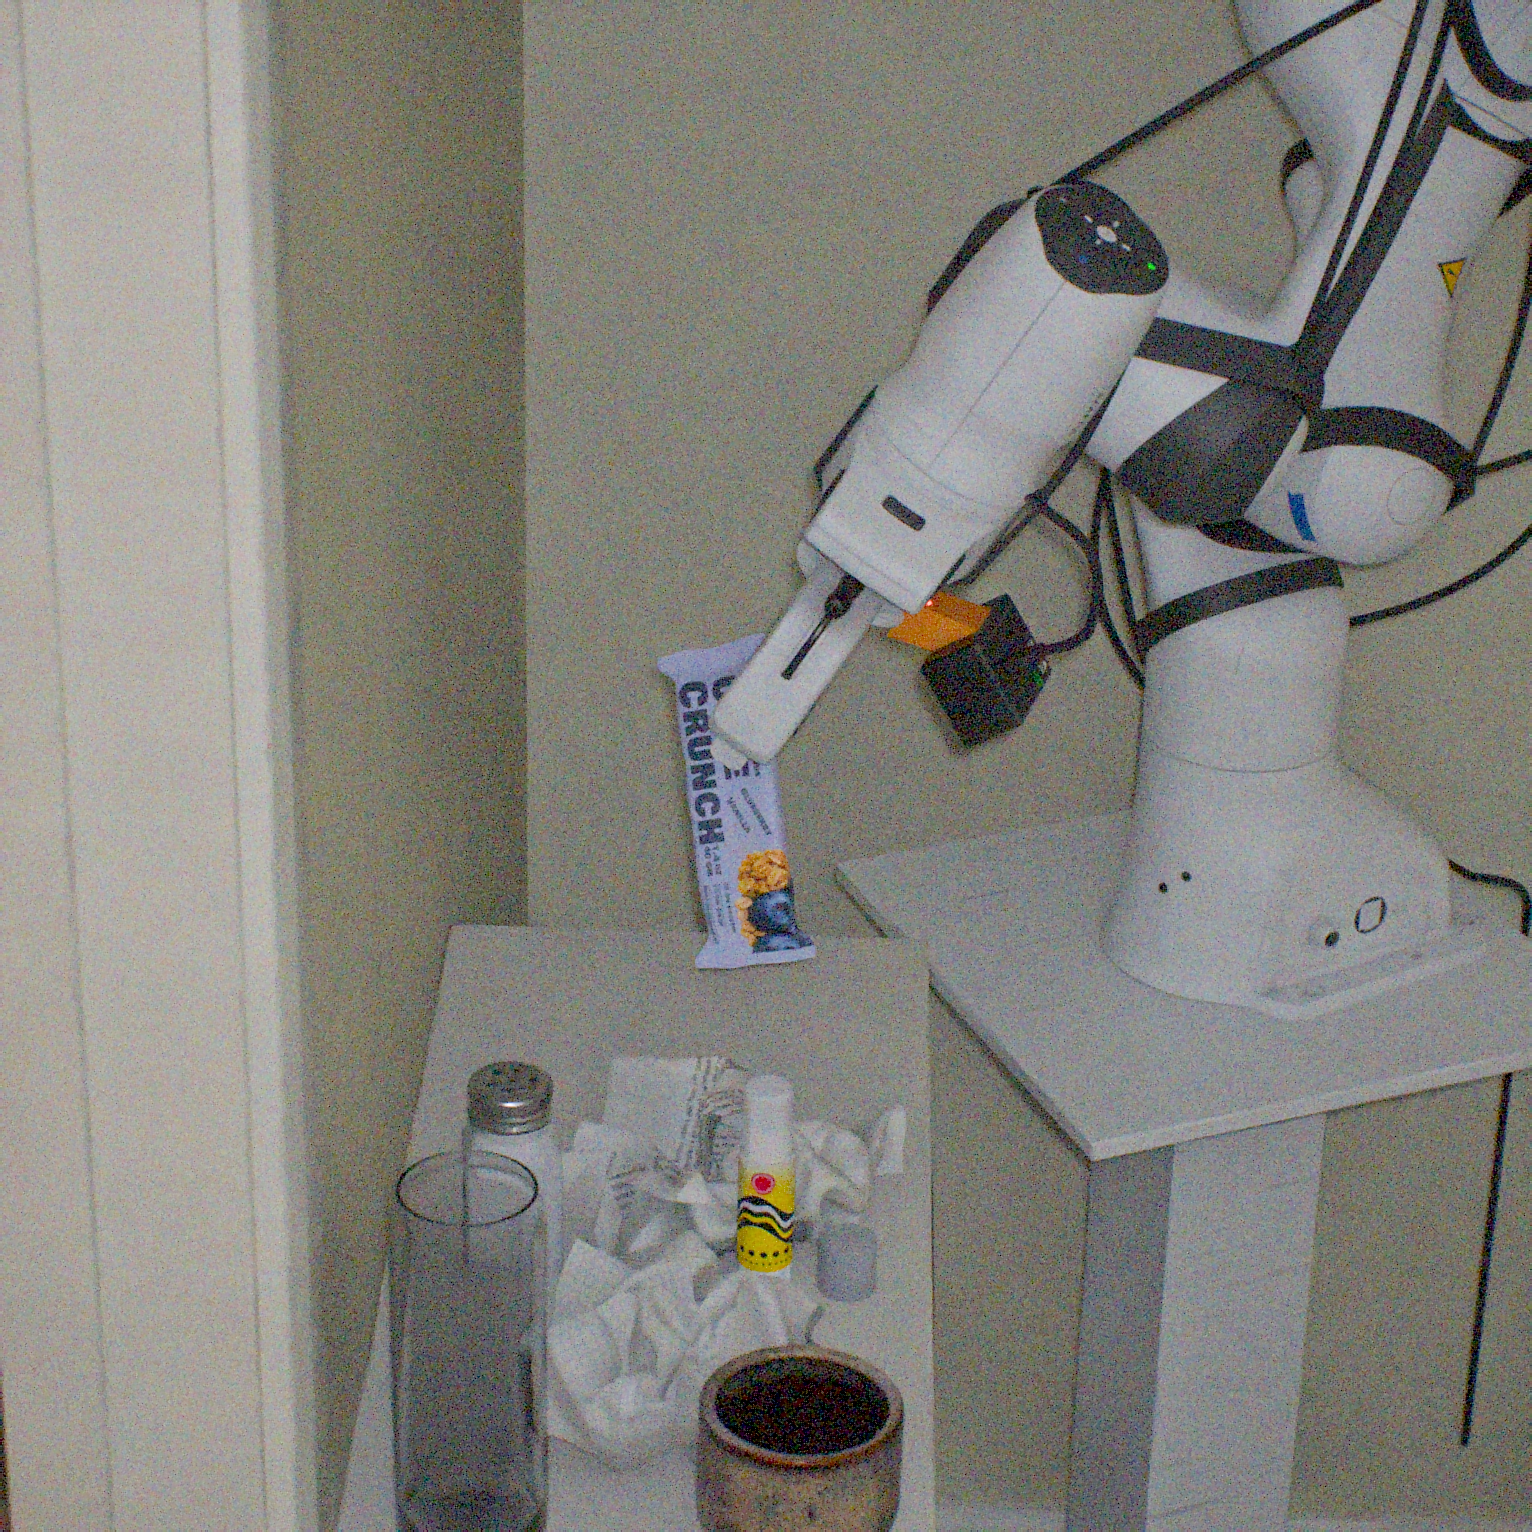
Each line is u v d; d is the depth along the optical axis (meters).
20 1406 1.584
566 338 2.756
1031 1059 2.366
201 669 1.456
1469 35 2.234
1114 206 1.946
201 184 1.376
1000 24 2.650
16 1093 1.521
